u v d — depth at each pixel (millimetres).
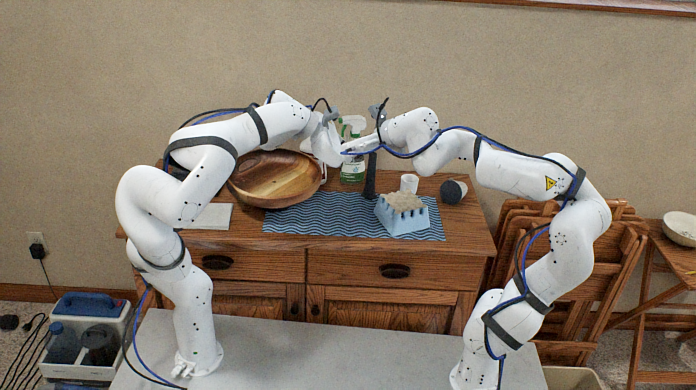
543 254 1792
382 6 1567
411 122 1162
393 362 1388
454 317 1697
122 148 1860
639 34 1598
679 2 1634
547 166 1006
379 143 1247
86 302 1998
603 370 2146
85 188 1961
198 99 1748
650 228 1885
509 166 1040
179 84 1719
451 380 1337
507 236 1750
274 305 1684
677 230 1866
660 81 1683
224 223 1545
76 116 1790
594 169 1877
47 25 1613
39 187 1962
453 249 1518
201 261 1576
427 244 1528
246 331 1452
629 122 1769
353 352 1410
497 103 1739
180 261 1087
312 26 1604
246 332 1449
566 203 1083
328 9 1574
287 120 1171
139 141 1843
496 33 1606
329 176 1812
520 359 1416
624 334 2316
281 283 1627
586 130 1789
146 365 1340
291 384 1316
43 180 1944
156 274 1110
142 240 1021
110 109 1774
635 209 1975
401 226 1545
